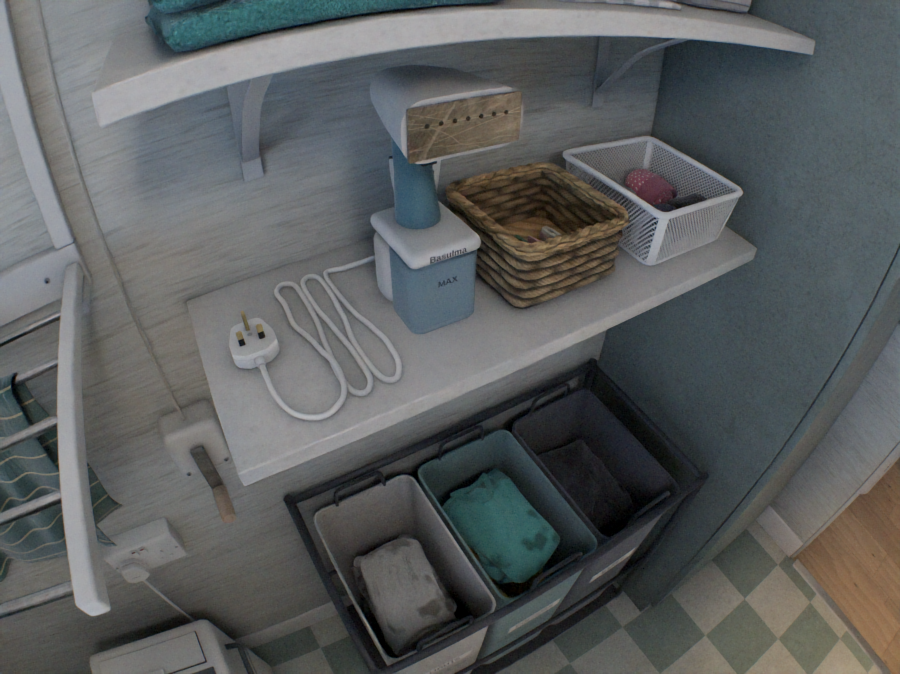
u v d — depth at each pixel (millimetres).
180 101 472
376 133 620
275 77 511
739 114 674
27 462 418
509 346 563
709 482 1021
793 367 749
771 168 664
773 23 517
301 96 541
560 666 1326
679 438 1074
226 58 241
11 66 326
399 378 527
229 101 498
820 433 1051
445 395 529
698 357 952
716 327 886
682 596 1454
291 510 915
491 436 1102
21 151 384
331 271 651
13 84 338
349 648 1374
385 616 942
